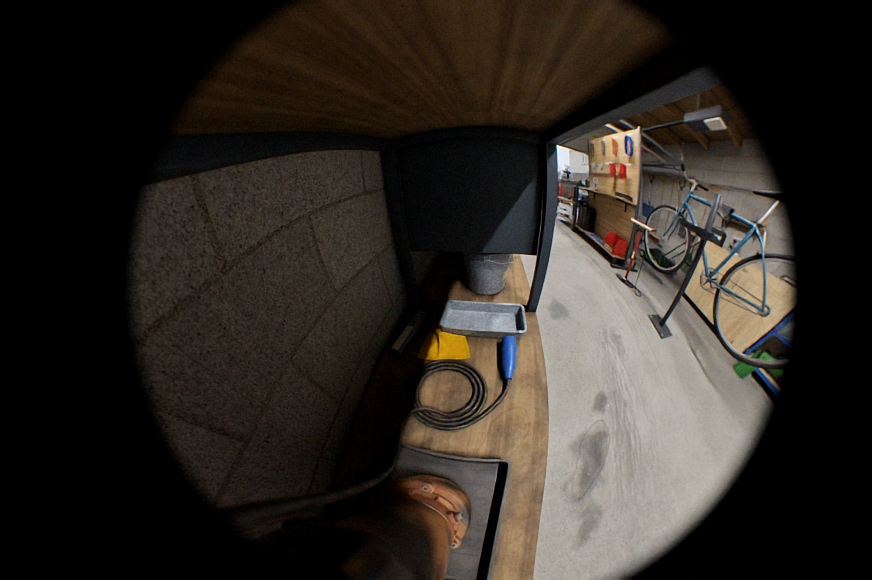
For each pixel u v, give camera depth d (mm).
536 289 626
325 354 300
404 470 210
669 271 559
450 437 315
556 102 115
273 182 106
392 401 401
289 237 191
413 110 193
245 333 85
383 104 135
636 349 518
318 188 232
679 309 556
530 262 1385
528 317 668
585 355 616
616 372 473
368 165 379
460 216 555
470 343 587
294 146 92
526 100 140
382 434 301
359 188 378
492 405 383
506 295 795
